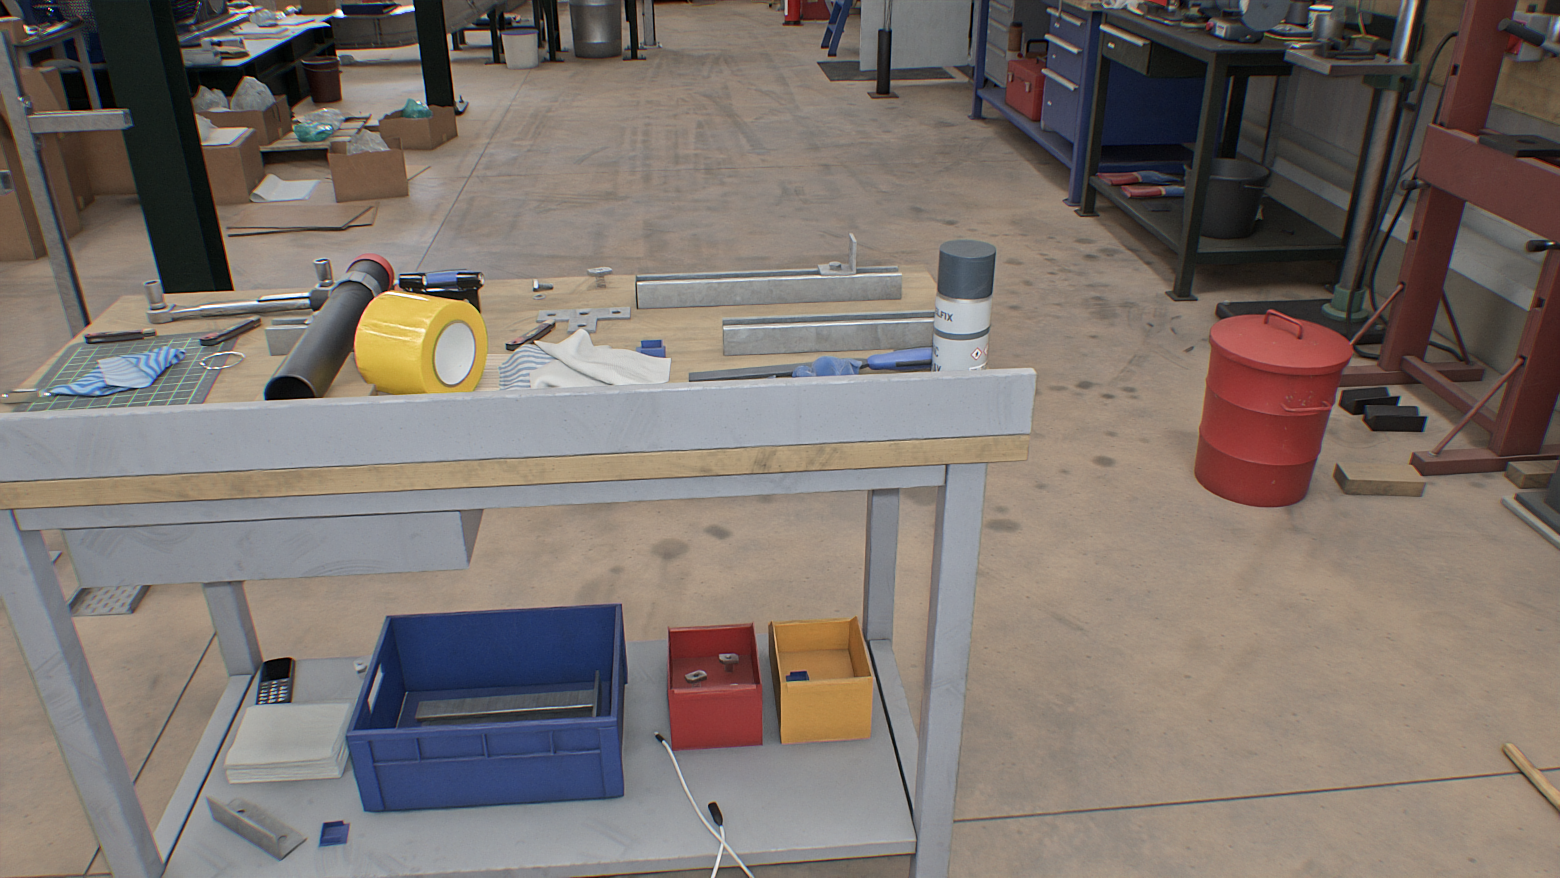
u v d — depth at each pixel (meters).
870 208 5.274
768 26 10.529
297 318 1.600
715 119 6.990
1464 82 3.117
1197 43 3.866
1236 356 2.764
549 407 1.288
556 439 1.308
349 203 5.411
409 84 8.162
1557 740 2.130
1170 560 2.693
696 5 11.934
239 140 5.454
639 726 1.940
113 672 2.348
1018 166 5.941
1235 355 2.765
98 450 1.265
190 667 2.363
